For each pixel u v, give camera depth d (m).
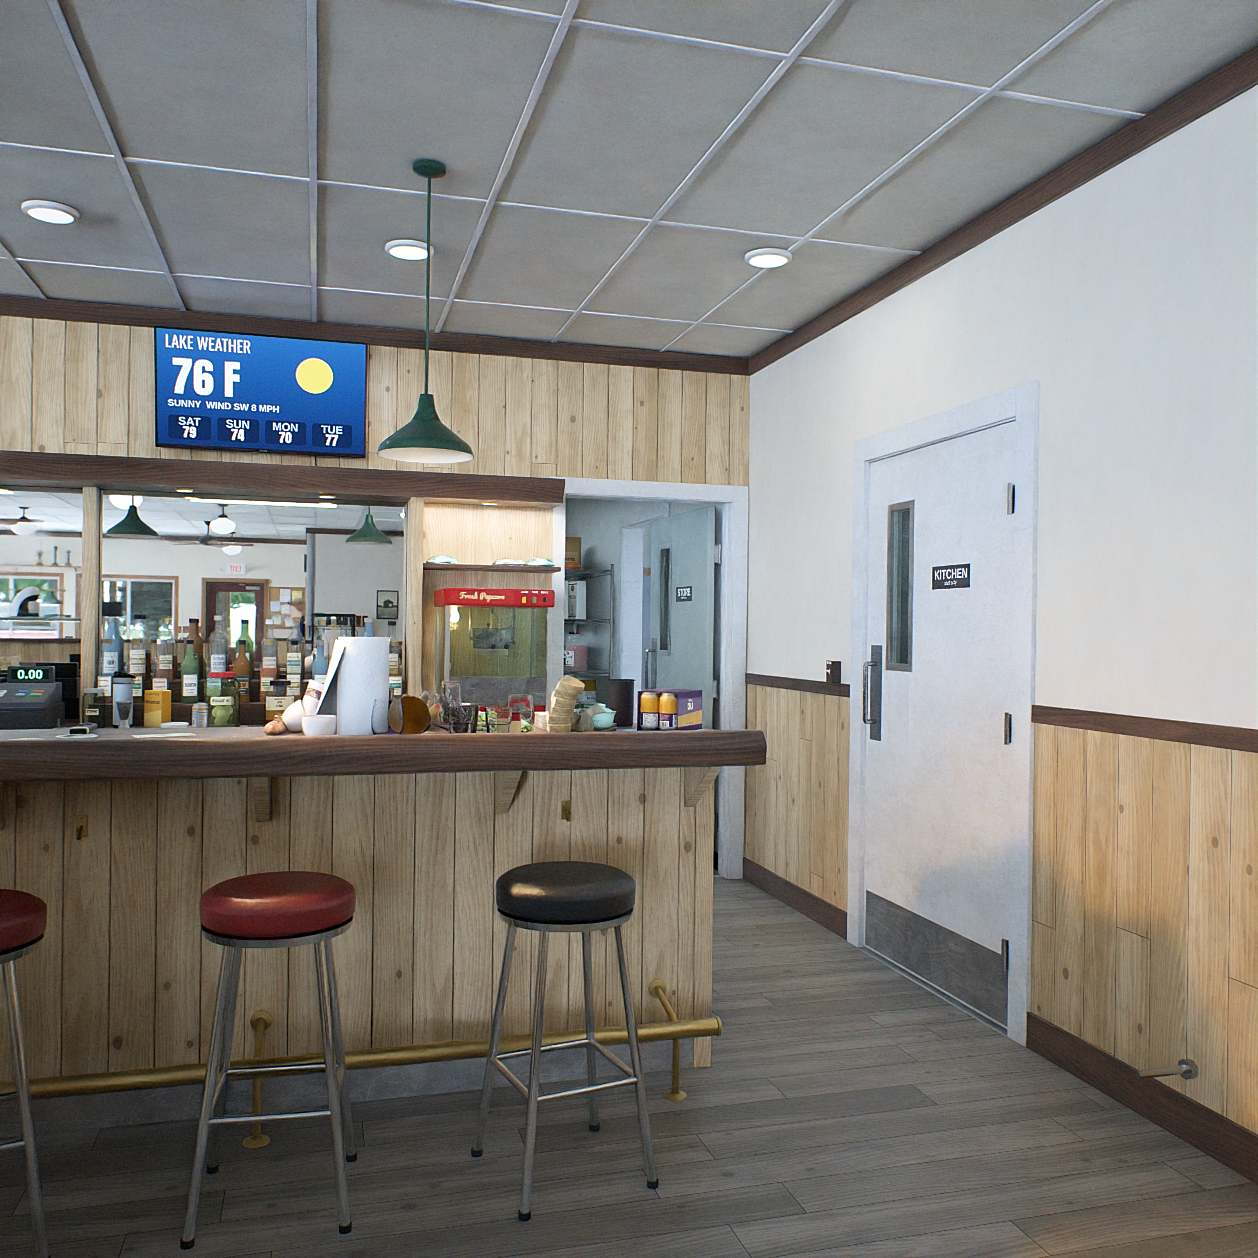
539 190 3.799
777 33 2.782
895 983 4.314
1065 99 3.106
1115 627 3.299
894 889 4.539
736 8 2.672
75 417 5.187
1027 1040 3.656
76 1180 2.711
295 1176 2.745
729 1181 2.747
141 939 3.021
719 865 6.211
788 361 5.622
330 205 3.959
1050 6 2.647
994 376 3.905
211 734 3.113
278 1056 3.121
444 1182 2.724
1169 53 2.853
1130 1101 3.193
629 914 2.731
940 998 4.143
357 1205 2.611
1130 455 3.246
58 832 2.963
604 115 3.238
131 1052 3.016
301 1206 2.603
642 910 3.420
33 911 2.412
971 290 4.049
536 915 2.627
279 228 4.195
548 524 5.788
